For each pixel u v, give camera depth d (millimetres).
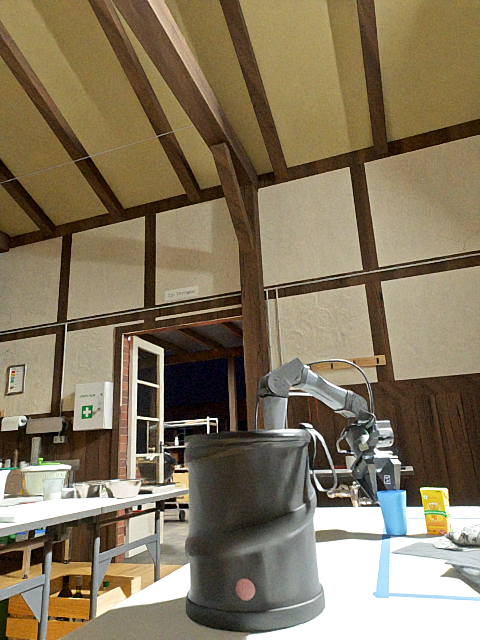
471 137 3996
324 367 3916
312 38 3628
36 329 5156
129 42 3746
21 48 3889
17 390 5022
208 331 8200
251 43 3695
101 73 3990
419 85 3837
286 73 3852
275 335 4160
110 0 3539
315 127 4202
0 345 5285
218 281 4506
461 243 3801
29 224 5479
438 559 853
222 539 584
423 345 3703
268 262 4370
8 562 4434
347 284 4045
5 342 5270
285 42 3667
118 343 4714
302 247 4287
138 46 3790
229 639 532
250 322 4081
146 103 4039
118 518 2059
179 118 4250
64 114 4323
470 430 3441
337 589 699
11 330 5281
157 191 4927
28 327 5204
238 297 4383
